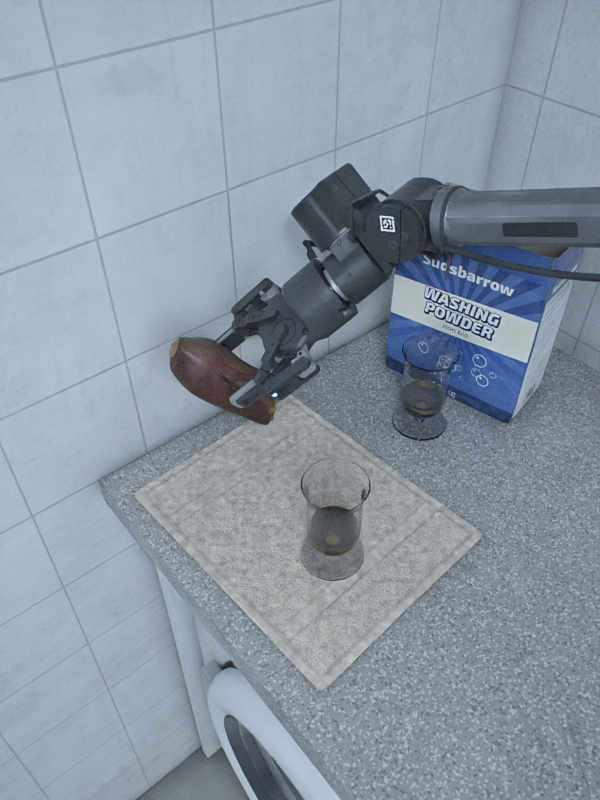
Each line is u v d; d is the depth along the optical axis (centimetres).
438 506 78.9
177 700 129.5
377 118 81.1
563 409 90.7
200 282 77.1
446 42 81.7
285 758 84.6
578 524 77.7
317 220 69.7
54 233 62.7
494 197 60.3
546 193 58.0
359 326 101.7
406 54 78.6
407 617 69.6
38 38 53.4
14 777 107.7
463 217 60.3
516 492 80.9
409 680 65.1
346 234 69.8
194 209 71.2
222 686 97.8
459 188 62.3
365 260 69.9
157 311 75.3
